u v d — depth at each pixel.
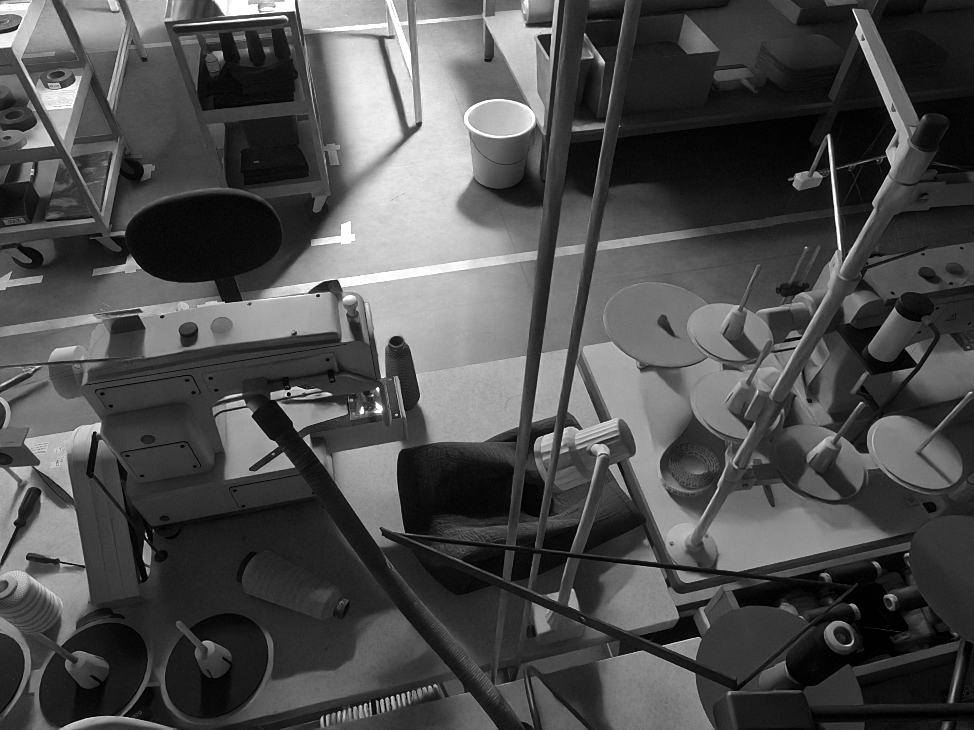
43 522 1.091
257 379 0.891
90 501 0.969
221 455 1.003
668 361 1.178
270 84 2.377
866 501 1.117
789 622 0.616
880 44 0.626
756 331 0.997
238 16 2.123
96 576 0.968
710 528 1.083
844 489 0.867
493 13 3.477
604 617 1.005
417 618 0.909
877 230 0.569
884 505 1.113
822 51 3.047
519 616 1.000
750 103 2.963
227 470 0.987
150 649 0.775
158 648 0.969
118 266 2.596
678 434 1.198
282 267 2.605
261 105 2.353
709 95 3.003
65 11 2.440
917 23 3.495
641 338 1.211
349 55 3.701
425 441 1.199
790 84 2.997
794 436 0.918
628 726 0.912
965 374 1.169
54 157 2.243
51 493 1.125
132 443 0.893
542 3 3.331
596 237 0.430
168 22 2.092
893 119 0.580
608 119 0.373
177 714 0.732
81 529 0.966
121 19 3.946
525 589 0.415
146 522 1.092
